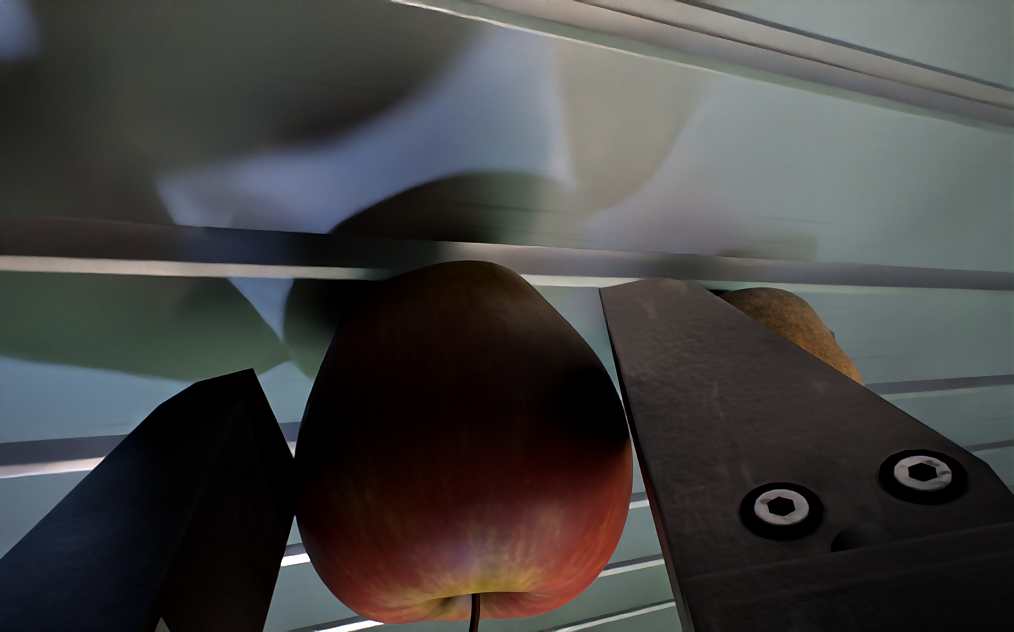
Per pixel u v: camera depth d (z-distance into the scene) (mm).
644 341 128
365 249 168
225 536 127
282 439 156
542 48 139
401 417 133
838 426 103
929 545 77
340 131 136
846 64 190
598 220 178
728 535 92
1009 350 335
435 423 132
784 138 181
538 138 153
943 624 70
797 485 96
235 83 123
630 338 130
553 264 191
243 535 133
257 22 117
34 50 109
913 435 99
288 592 254
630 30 150
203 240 151
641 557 369
